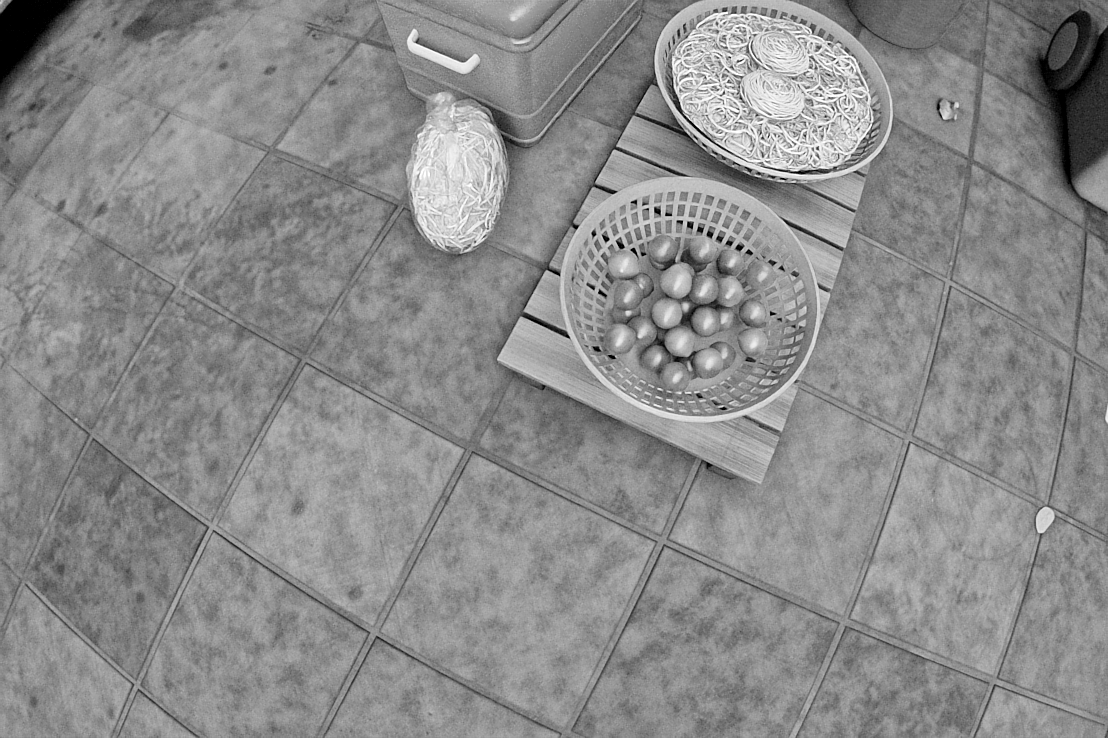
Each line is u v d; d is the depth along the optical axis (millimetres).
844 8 1176
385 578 838
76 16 1241
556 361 873
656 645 807
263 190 1040
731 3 980
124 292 982
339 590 832
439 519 864
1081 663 760
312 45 1148
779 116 880
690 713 776
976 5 1205
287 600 826
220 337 954
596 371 754
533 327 889
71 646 790
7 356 951
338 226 1012
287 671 793
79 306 974
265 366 937
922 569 827
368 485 880
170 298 975
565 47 909
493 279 978
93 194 1052
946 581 819
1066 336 938
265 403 918
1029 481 861
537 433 902
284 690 784
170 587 827
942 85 1114
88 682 773
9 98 1167
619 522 864
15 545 839
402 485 880
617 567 842
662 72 940
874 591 820
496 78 897
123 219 1031
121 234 1020
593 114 1075
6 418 911
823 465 881
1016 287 969
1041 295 964
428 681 793
